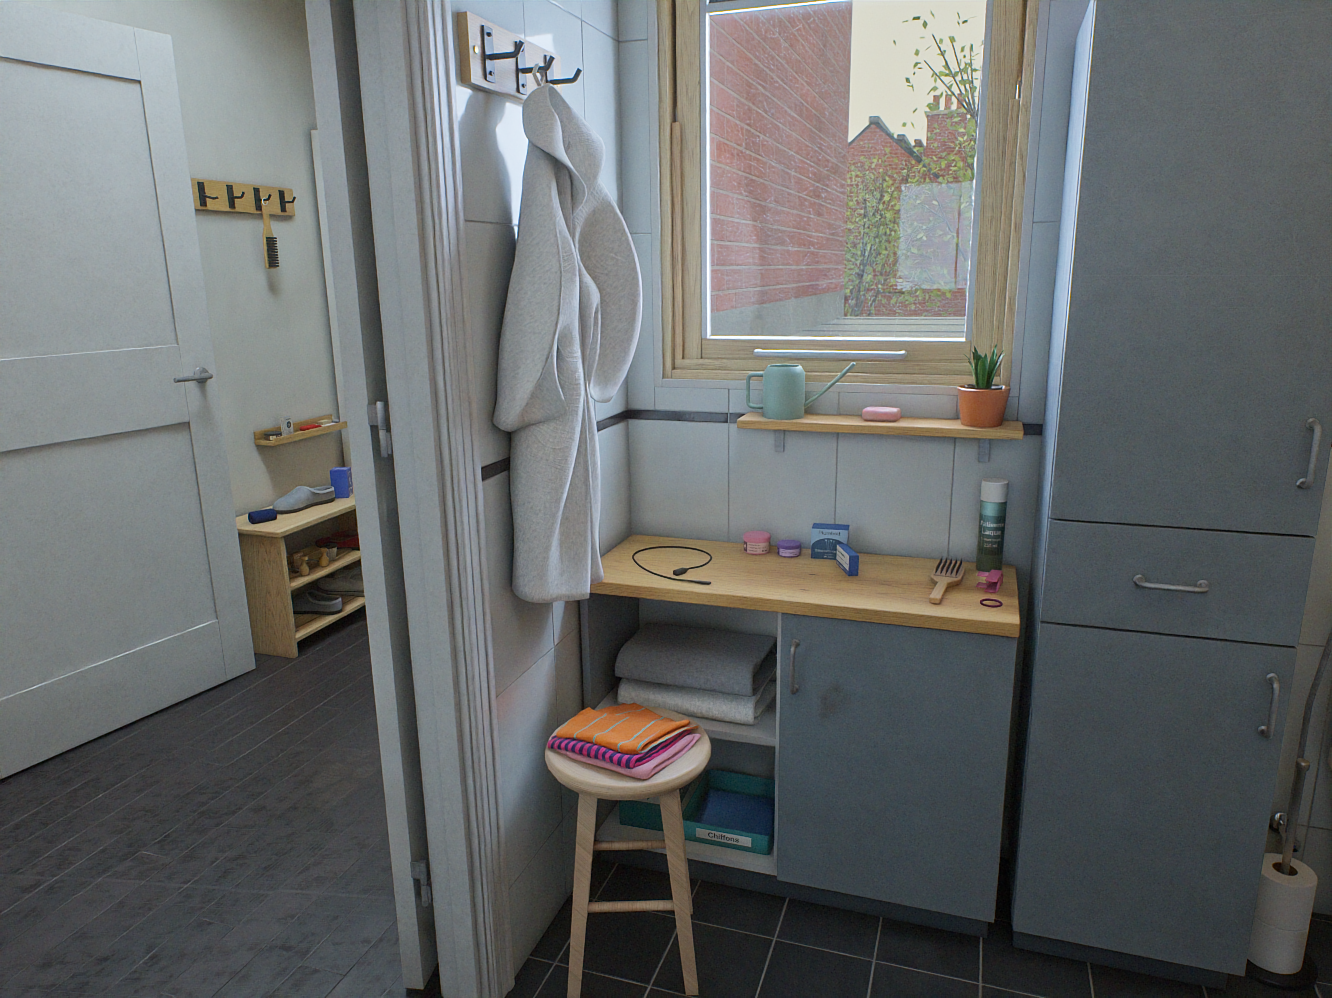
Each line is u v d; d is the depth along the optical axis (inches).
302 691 120.48
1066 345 59.75
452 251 55.68
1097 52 55.41
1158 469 59.72
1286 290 55.16
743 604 71.43
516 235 63.74
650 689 79.94
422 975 69.36
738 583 74.05
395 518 63.03
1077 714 65.13
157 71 106.57
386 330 56.88
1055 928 69.45
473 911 65.63
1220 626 60.75
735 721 76.98
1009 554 77.98
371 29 52.50
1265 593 59.41
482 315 60.13
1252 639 60.31
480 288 59.67
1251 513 58.59
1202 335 57.13
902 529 80.43
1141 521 60.79
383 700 63.92
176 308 111.58
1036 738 66.49
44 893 81.65
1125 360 58.84
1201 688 62.04
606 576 76.22
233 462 133.36
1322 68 52.12
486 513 62.31
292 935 76.00
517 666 68.10
